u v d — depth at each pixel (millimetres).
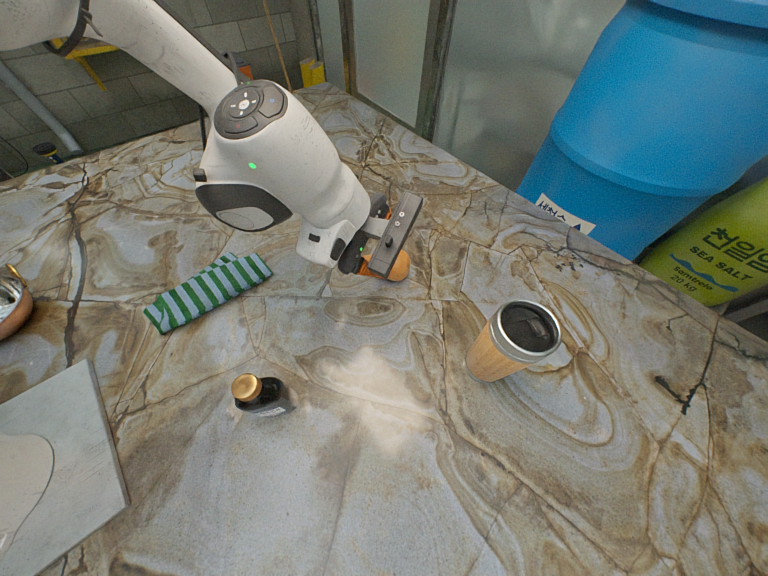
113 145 2272
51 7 176
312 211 316
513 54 1342
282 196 286
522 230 666
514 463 401
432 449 410
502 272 594
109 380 457
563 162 818
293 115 233
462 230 663
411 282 576
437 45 1518
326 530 357
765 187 763
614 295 566
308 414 433
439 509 371
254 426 423
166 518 362
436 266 601
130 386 452
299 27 2417
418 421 430
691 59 534
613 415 439
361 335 508
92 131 2163
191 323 517
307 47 2479
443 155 838
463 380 466
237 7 2188
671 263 983
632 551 351
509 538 356
